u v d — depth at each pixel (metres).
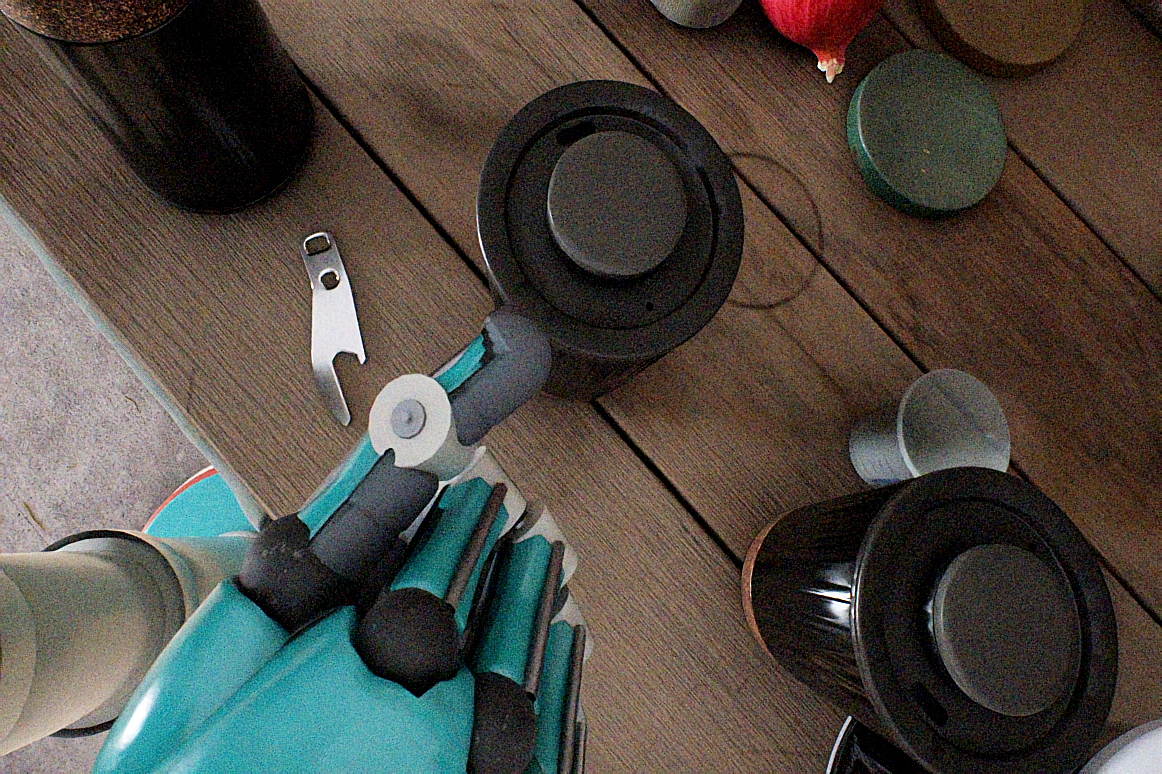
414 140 0.327
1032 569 0.189
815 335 0.336
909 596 0.193
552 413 0.309
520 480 0.301
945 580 0.186
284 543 0.078
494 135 0.334
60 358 1.103
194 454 1.102
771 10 0.339
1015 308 0.357
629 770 0.283
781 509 0.316
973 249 0.361
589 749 0.282
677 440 0.315
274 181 0.296
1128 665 0.324
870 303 0.345
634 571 0.300
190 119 0.243
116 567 0.555
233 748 0.065
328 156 0.319
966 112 0.363
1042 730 0.191
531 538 0.100
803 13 0.327
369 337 0.304
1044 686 0.182
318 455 0.290
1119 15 0.410
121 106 0.230
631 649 0.293
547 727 0.086
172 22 0.211
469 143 0.331
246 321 0.298
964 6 0.378
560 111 0.205
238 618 0.073
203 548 0.717
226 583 0.078
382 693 0.066
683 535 0.306
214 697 0.070
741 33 0.368
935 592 0.188
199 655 0.072
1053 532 0.201
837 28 0.333
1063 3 0.389
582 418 0.310
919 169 0.351
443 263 0.316
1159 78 0.405
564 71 0.347
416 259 0.315
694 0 0.339
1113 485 0.344
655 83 0.356
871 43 0.379
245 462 0.286
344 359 0.300
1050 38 0.382
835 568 0.206
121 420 1.097
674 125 0.210
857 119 0.353
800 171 0.355
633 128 0.211
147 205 0.302
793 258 0.343
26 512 1.050
